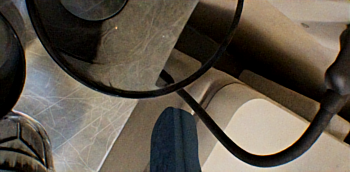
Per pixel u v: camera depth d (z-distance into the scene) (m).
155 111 0.487
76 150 0.299
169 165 0.101
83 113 0.290
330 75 0.165
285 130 0.384
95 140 0.303
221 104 0.370
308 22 0.203
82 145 0.299
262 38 0.603
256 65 1.163
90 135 0.300
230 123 0.352
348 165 0.454
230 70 1.389
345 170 0.455
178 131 0.110
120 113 0.304
